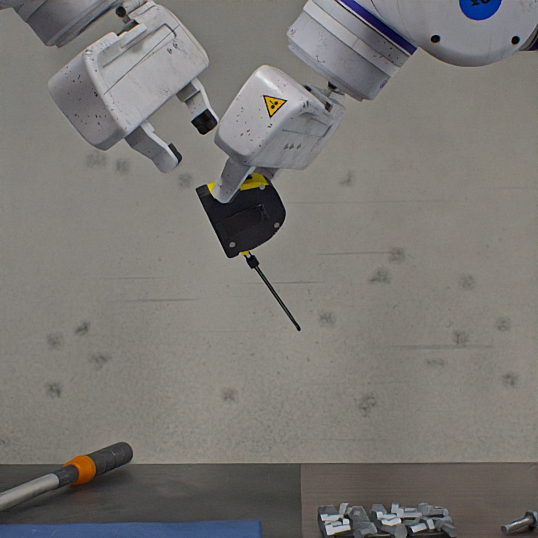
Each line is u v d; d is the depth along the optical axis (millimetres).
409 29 782
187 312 1295
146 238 1293
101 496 1124
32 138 1293
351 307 1290
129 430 1301
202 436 1299
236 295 1293
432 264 1286
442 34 770
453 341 1288
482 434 1291
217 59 1284
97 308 1297
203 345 1295
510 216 1282
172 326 1295
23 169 1294
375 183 1285
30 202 1295
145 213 1292
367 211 1286
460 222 1284
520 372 1287
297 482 1181
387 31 918
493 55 781
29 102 1291
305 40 935
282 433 1296
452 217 1284
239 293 1292
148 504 1088
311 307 1291
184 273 1293
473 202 1282
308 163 1072
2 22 1289
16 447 1304
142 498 1114
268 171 1038
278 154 962
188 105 1042
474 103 1279
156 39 1005
